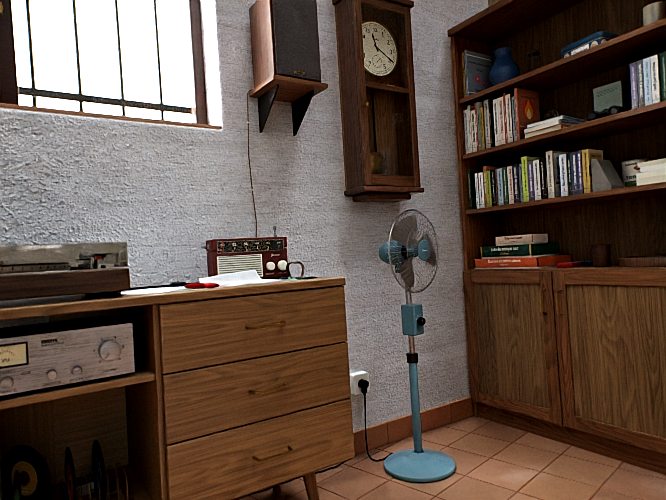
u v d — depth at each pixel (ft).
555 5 7.462
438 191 8.102
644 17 6.263
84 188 5.248
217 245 5.410
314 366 4.944
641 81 6.068
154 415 4.266
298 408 4.826
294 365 4.821
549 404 7.013
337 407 5.073
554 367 6.919
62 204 5.132
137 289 5.347
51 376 3.759
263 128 6.323
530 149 7.768
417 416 6.415
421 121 7.956
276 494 5.944
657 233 6.707
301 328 4.880
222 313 4.445
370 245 7.291
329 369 5.039
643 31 5.909
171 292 4.344
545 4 7.408
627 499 5.414
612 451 6.408
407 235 6.303
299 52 5.987
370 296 7.252
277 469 4.679
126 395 5.269
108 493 4.246
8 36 5.370
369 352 7.200
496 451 6.807
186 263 5.798
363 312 7.171
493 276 7.702
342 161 7.077
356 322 7.096
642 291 5.952
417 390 6.428
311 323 4.945
